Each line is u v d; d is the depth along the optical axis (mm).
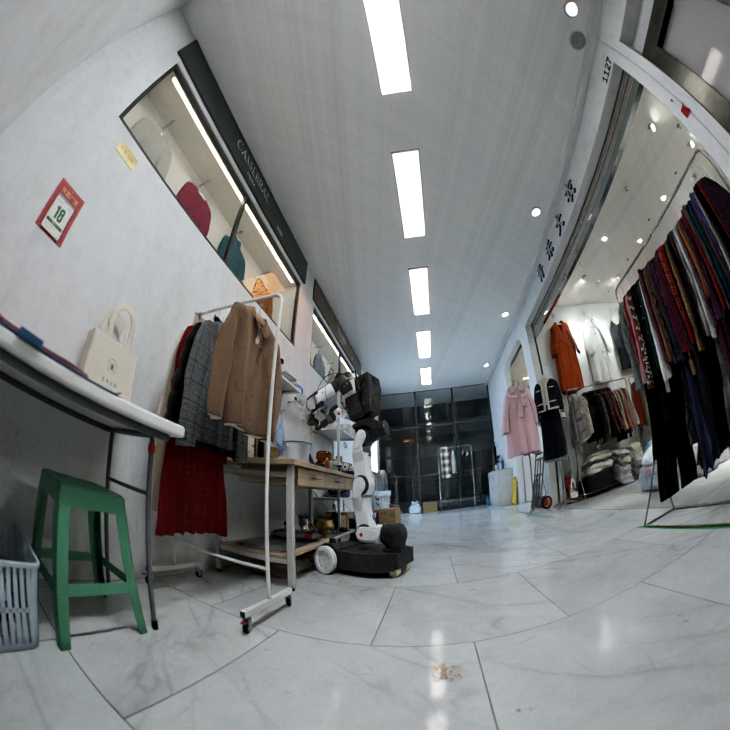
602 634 464
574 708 250
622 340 4332
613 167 1790
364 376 2415
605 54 1136
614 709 180
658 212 2631
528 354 4922
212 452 1394
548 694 337
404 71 1856
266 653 659
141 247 1226
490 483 6977
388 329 5769
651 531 1036
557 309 5076
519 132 2282
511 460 6285
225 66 1591
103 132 769
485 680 490
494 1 1194
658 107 1390
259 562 1661
